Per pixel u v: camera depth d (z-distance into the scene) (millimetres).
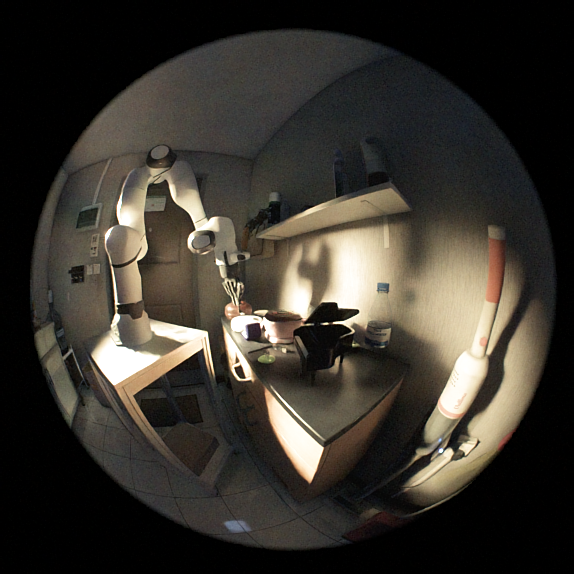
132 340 339
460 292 249
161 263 1068
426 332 327
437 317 303
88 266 596
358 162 446
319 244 662
